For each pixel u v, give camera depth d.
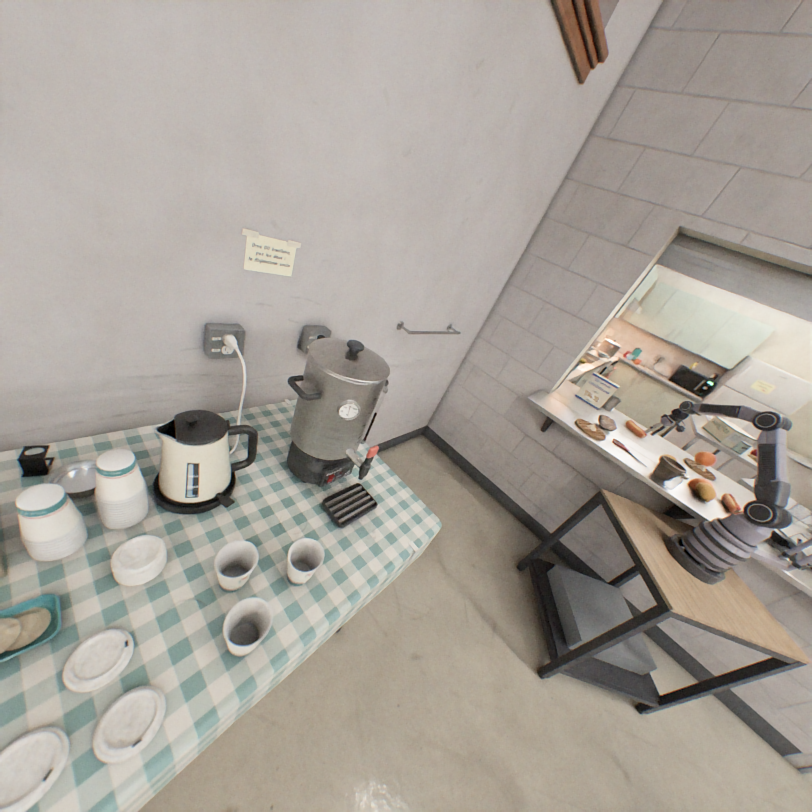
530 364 2.035
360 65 0.761
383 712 1.148
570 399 2.080
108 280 0.692
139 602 0.583
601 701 1.472
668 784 1.301
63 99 0.513
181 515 0.736
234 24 0.587
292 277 0.987
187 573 0.648
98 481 0.594
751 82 1.253
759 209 1.302
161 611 0.584
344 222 0.991
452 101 0.985
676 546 1.291
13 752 0.408
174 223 0.708
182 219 0.713
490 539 2.040
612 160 1.576
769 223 1.292
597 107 1.523
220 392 1.070
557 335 1.896
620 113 1.523
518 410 2.147
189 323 0.863
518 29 0.985
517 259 1.938
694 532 1.271
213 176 0.703
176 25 0.544
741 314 4.414
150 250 0.709
